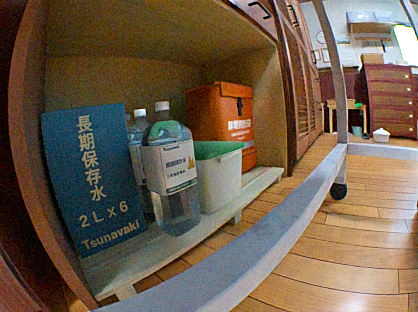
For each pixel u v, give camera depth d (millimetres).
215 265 106
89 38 408
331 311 147
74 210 276
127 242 356
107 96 623
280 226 140
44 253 306
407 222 226
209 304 75
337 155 331
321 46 2026
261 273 109
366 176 606
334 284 200
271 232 134
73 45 407
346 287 179
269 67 731
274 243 119
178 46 651
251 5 450
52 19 230
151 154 340
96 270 252
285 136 760
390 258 172
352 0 1271
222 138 659
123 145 359
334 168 266
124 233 361
